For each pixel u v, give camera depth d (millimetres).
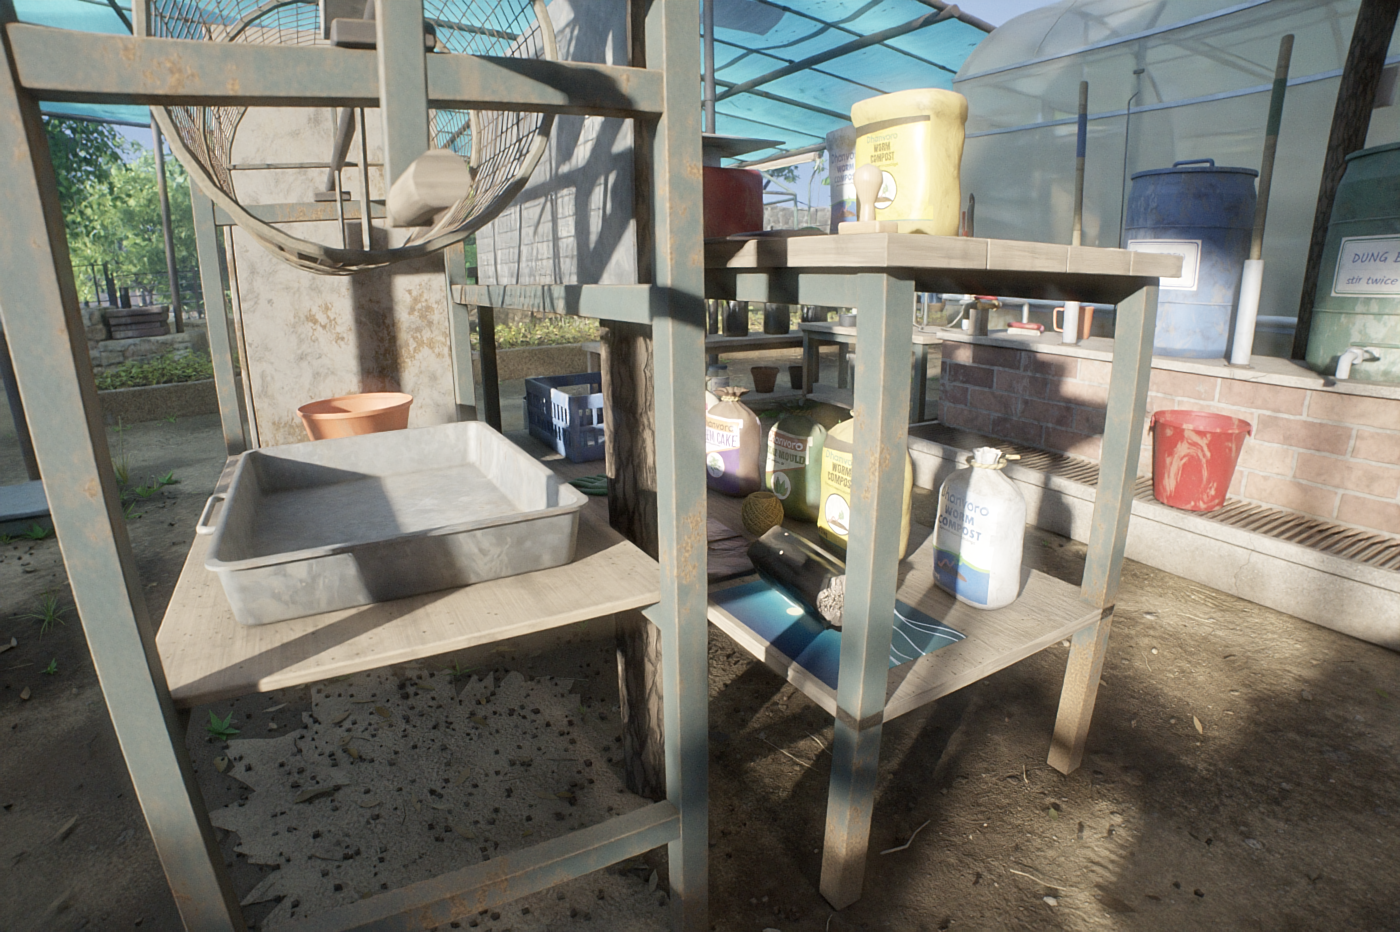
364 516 916
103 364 5745
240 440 1288
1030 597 1022
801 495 1346
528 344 5984
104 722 1218
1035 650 907
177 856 499
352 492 1022
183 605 664
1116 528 941
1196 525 1682
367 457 1092
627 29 637
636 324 881
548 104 512
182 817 495
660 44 542
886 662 758
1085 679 1010
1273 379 1713
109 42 376
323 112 1363
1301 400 1672
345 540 831
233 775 1087
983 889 862
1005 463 973
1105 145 3583
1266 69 2852
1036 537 2059
